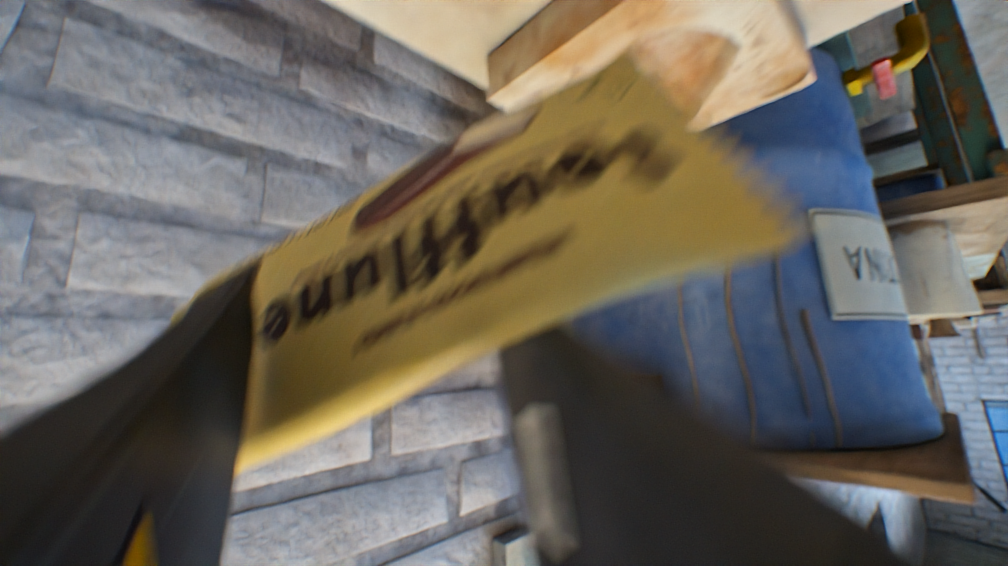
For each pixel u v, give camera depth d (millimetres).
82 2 393
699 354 440
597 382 58
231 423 71
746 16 231
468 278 68
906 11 1133
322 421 76
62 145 362
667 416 53
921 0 710
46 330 334
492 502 603
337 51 572
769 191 59
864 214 461
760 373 413
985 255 1010
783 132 466
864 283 432
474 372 629
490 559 581
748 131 470
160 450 51
